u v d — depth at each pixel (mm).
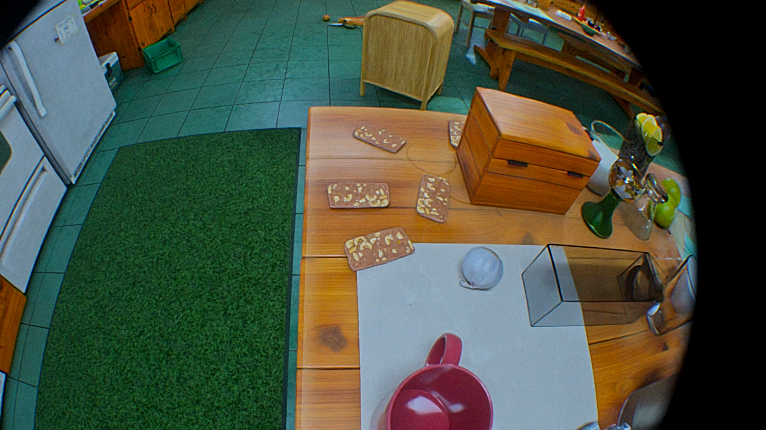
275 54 2434
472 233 402
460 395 255
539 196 390
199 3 3666
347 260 388
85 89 1636
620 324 323
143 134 1963
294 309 1328
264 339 1264
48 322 1301
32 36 981
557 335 326
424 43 1509
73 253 1496
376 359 328
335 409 306
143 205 1627
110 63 2191
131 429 1072
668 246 383
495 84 2225
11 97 1021
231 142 1834
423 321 346
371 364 326
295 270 1414
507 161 348
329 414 304
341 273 380
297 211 1567
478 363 319
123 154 1866
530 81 2331
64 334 1267
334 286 372
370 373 322
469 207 423
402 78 1783
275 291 1363
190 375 1193
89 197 1703
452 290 363
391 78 1826
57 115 1423
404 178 449
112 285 1394
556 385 296
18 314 1283
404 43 1577
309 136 498
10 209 1220
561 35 2251
